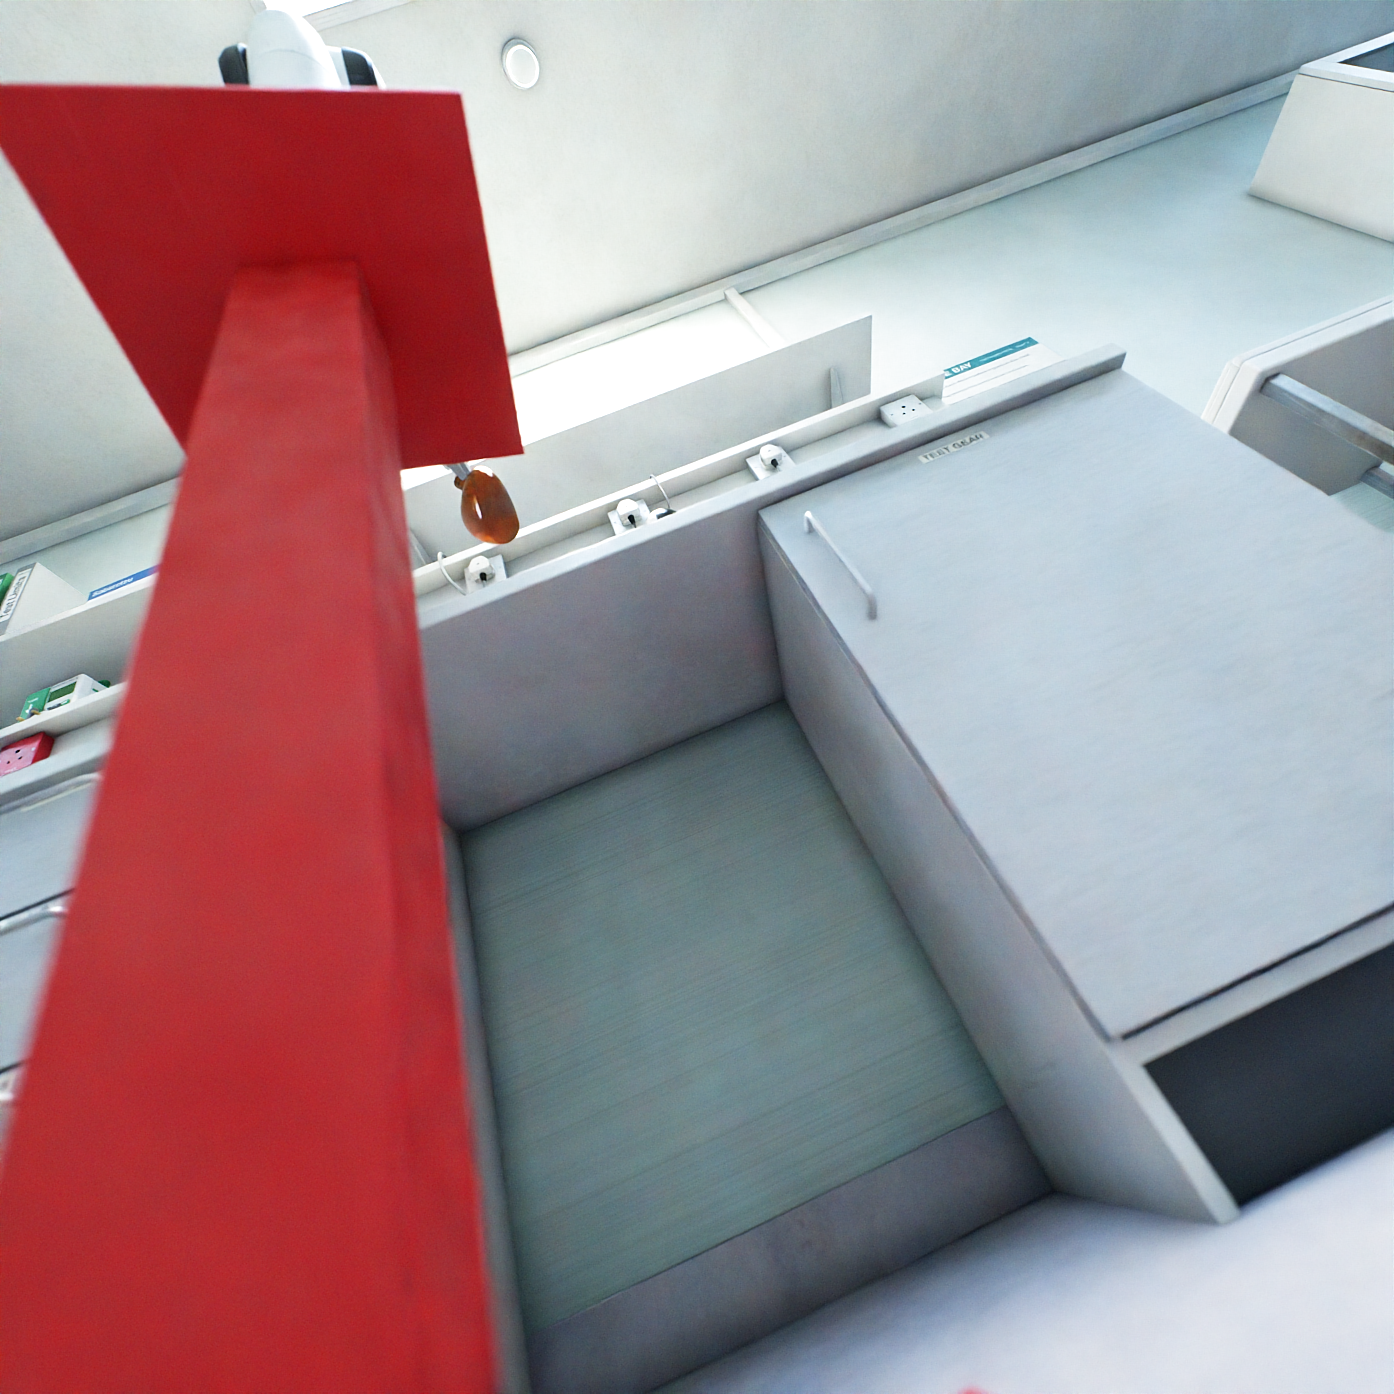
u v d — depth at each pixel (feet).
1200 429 2.966
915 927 3.410
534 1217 3.092
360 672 0.939
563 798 4.390
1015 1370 1.301
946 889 2.594
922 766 2.323
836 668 2.874
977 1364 1.415
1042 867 1.994
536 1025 3.587
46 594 5.566
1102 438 3.044
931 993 3.343
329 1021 0.647
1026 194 8.364
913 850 2.841
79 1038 0.626
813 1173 3.005
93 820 0.770
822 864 3.825
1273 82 8.713
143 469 7.513
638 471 5.748
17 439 6.901
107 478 7.453
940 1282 2.219
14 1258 0.525
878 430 4.763
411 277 2.071
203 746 0.844
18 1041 2.249
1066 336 6.432
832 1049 3.276
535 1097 3.384
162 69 5.431
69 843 2.720
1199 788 2.048
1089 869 1.967
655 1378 2.697
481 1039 3.520
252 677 0.922
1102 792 2.094
